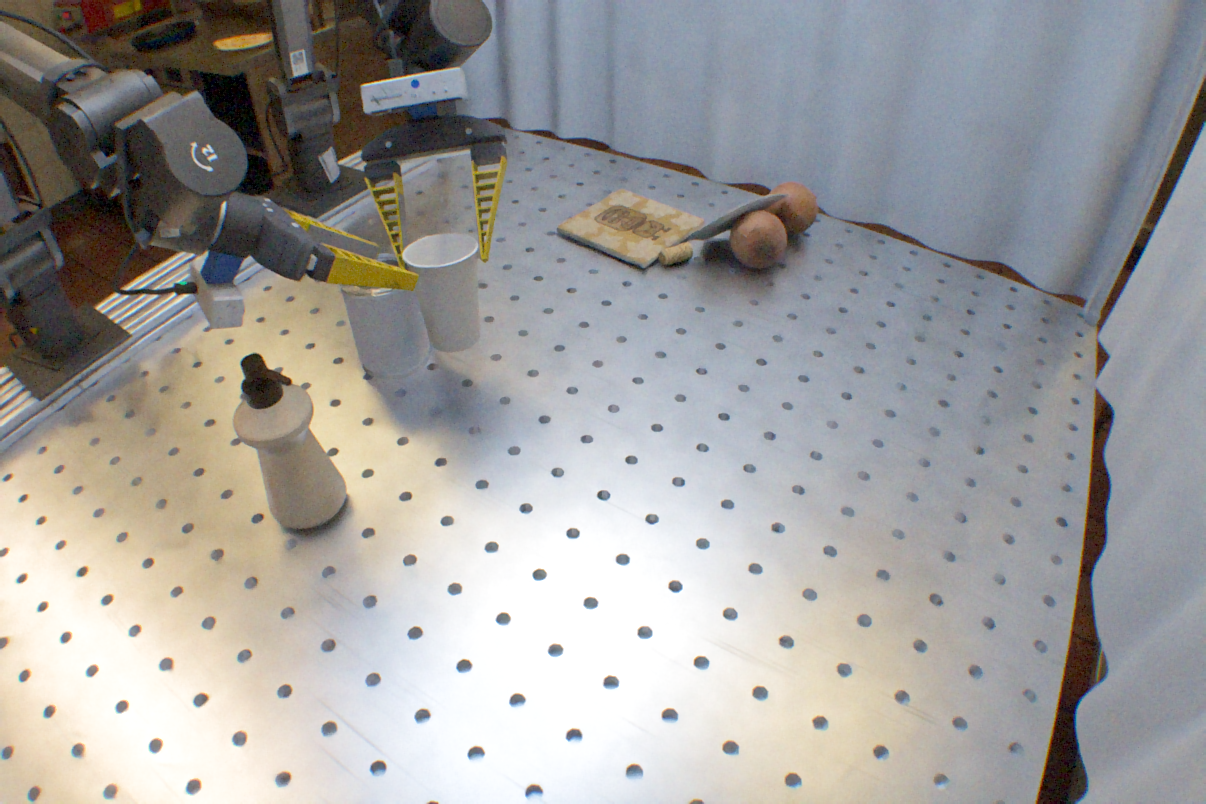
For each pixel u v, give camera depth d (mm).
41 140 2768
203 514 624
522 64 1164
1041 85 748
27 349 751
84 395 748
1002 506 616
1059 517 604
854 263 919
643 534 609
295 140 955
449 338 665
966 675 497
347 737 476
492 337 808
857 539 598
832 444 681
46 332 711
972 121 817
